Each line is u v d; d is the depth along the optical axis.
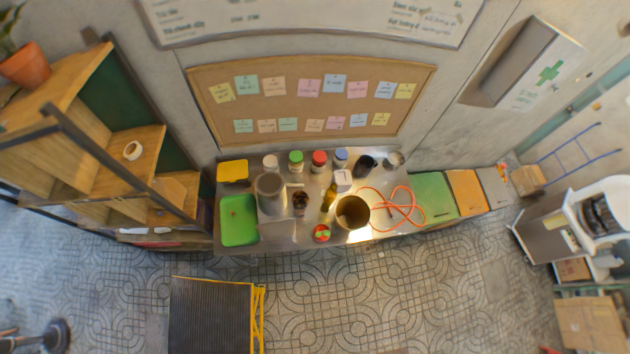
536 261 1.376
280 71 0.601
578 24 0.343
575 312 1.056
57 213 1.583
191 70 0.532
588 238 0.916
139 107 0.591
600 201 0.805
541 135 1.786
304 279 1.521
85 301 1.237
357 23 0.470
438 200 1.218
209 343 0.780
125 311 1.268
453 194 1.252
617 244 0.928
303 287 1.493
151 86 0.558
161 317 1.295
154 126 0.671
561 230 1.093
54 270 1.303
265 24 0.455
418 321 1.361
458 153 1.229
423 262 1.587
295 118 0.807
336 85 0.674
